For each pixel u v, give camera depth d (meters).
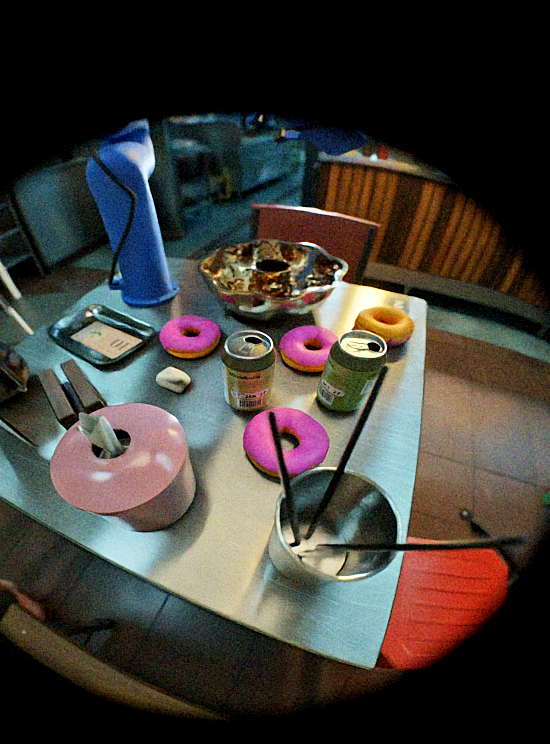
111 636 0.809
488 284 1.553
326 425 0.398
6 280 1.261
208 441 0.388
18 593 0.706
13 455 0.384
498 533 0.946
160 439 0.253
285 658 0.764
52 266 2.399
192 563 0.294
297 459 0.325
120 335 0.540
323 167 1.417
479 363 1.516
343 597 0.267
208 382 0.458
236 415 0.415
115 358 0.479
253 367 0.331
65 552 0.977
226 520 0.322
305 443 0.344
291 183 4.389
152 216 0.488
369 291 0.621
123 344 0.522
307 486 0.251
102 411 0.278
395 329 0.471
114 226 0.476
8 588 0.729
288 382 0.452
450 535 0.961
